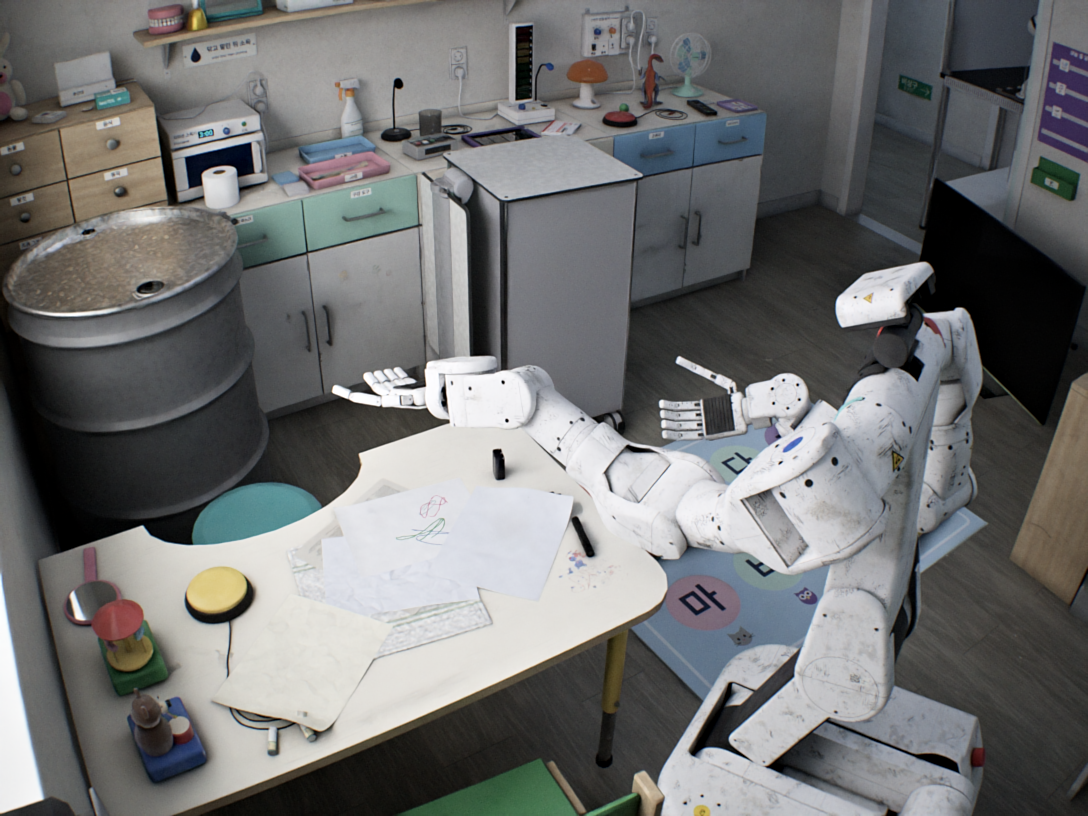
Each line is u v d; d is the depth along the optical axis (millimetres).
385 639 1595
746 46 4086
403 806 1914
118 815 1259
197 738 1357
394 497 1924
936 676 2190
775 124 4417
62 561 1727
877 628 1247
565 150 2791
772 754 1552
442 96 3427
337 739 1416
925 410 1140
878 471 1039
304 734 1421
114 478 2210
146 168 2534
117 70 2737
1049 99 3421
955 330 1282
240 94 3011
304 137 3201
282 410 3143
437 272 2727
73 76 2536
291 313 2934
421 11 3213
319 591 1688
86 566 1707
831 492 1007
